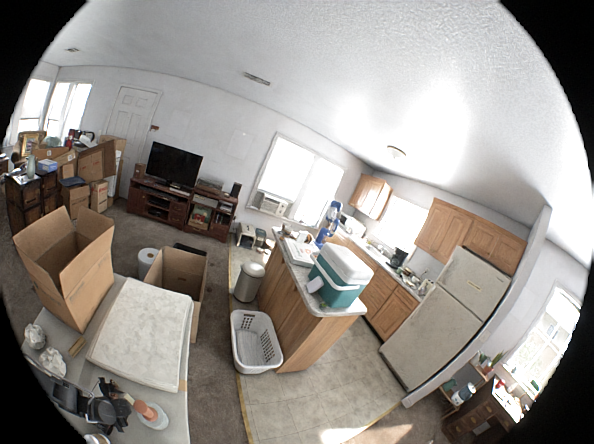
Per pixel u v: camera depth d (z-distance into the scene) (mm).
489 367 669
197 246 2435
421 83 690
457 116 721
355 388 1199
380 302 2201
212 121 2505
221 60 1317
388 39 505
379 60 708
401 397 1089
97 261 413
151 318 533
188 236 2545
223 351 1193
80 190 1214
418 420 749
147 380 300
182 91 2100
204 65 1482
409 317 1590
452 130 894
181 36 829
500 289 779
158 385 310
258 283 1838
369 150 2680
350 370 1424
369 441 608
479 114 542
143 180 2104
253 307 1873
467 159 1059
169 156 2294
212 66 1493
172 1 352
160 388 311
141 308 540
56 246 279
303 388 1107
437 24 245
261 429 651
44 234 214
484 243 1284
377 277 2395
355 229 3305
